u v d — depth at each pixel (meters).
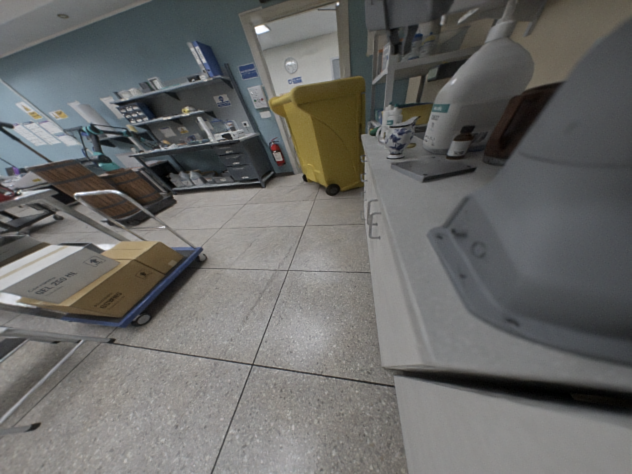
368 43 1.846
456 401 0.224
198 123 2.673
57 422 0.749
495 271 0.158
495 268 0.158
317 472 0.554
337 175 2.072
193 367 0.848
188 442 0.647
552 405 0.130
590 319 0.121
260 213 2.121
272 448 0.607
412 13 0.282
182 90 2.349
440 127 0.506
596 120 0.104
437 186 0.381
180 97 2.418
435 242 0.232
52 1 1.616
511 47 0.380
